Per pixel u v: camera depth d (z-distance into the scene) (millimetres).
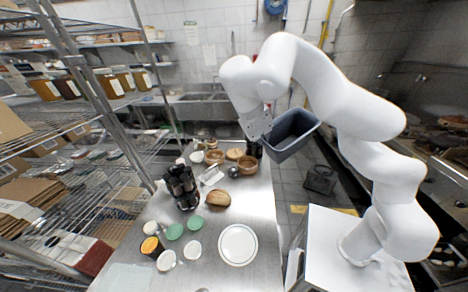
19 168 856
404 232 365
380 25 2017
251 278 563
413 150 1154
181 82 2792
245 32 2230
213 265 603
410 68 1971
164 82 2829
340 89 271
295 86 2606
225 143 1375
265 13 2077
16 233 562
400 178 318
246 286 545
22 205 572
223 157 1121
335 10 1980
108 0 2188
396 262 621
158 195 913
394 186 361
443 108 1613
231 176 984
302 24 2102
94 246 677
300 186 1929
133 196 1577
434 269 1022
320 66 297
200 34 2309
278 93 263
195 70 2635
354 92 266
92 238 694
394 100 2180
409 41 2081
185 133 2891
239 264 589
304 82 339
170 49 2472
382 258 635
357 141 400
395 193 382
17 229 566
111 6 2226
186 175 689
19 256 419
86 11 2298
